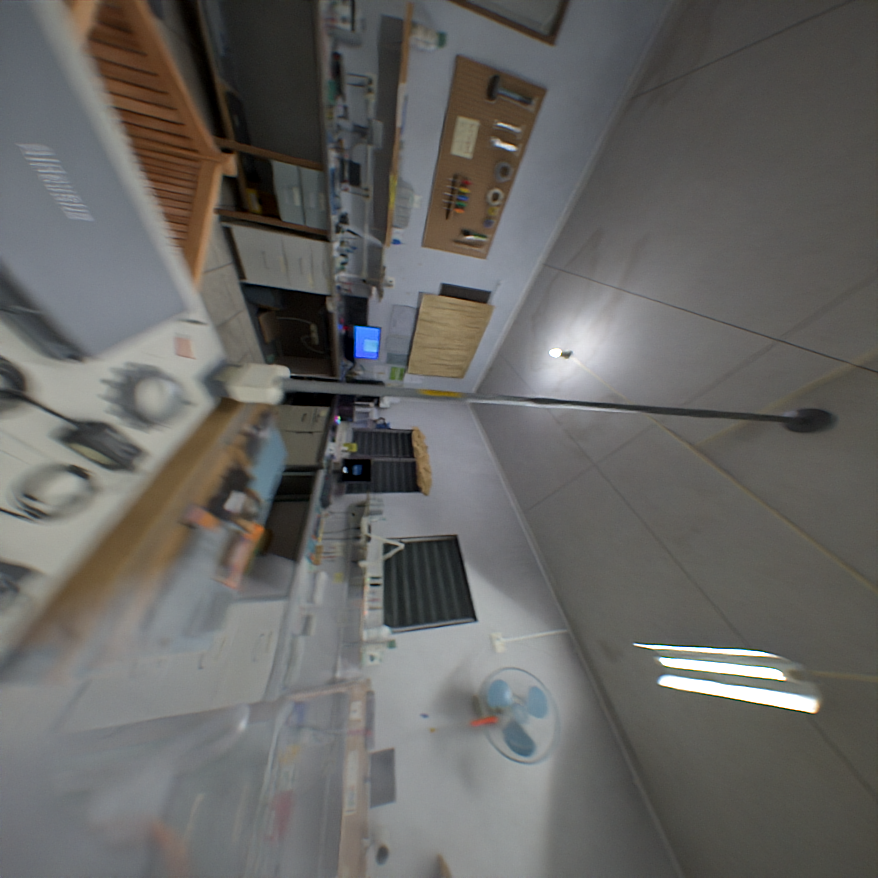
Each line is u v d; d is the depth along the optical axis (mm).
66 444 285
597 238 2087
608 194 2012
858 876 875
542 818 1344
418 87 1760
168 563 382
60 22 261
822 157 1042
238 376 561
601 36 1676
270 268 2089
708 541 1306
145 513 385
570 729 1614
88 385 310
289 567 2036
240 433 555
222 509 490
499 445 3393
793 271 1095
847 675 912
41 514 272
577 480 2126
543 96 1838
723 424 1279
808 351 1045
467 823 1294
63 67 239
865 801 872
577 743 1572
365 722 1364
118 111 840
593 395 2028
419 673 1692
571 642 1977
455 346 3418
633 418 1712
